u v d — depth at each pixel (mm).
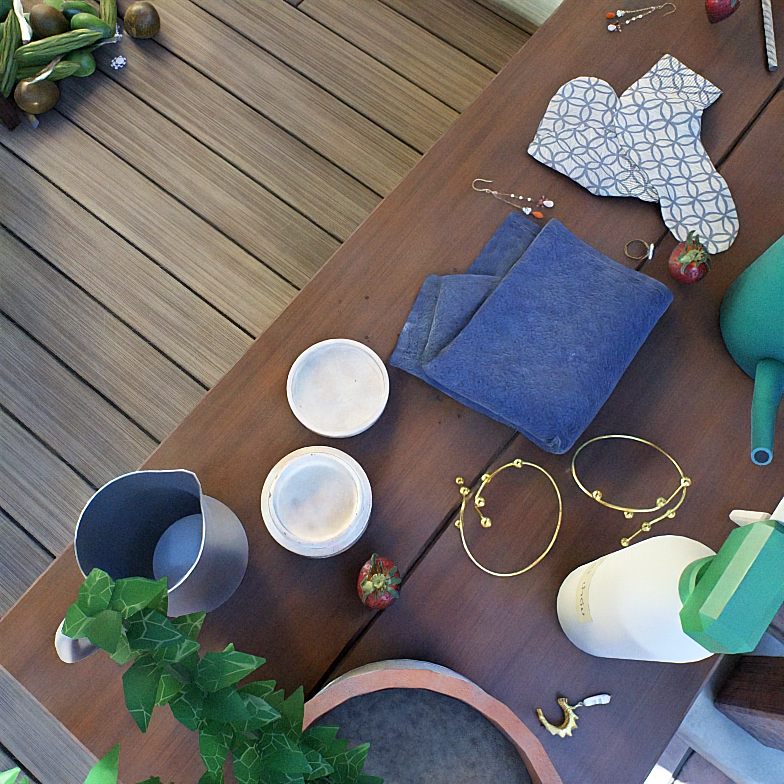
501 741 422
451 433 613
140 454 1431
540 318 609
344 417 613
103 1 1730
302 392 620
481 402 589
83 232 1581
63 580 579
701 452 607
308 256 1560
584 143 692
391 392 625
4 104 1591
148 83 1699
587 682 554
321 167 1627
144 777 536
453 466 605
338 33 1742
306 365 628
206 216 1591
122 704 551
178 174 1624
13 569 1367
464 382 586
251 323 1514
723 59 728
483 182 687
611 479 601
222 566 495
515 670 557
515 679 555
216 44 1731
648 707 548
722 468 603
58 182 1620
